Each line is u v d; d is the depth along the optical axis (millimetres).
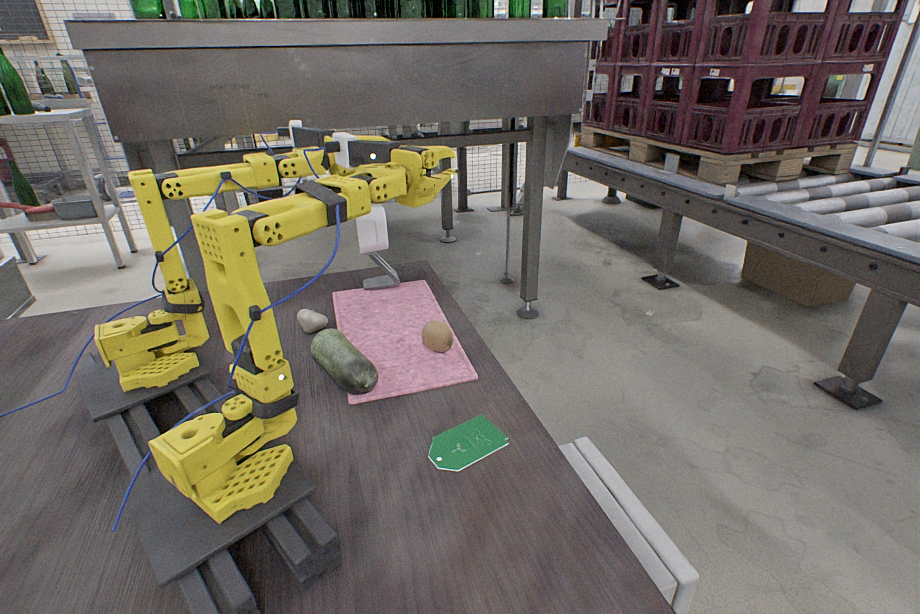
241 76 1270
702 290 2351
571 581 413
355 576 421
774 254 2268
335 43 1278
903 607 1002
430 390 655
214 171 581
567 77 1545
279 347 435
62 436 590
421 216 3568
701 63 2111
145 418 555
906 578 1056
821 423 1498
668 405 1592
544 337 1994
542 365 1814
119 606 403
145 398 581
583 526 460
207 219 382
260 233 394
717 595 1032
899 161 4875
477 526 463
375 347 748
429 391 653
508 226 2354
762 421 1512
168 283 582
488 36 1389
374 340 767
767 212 1765
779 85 10337
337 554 424
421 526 465
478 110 1502
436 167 3002
